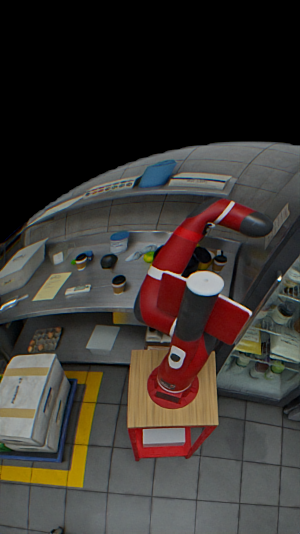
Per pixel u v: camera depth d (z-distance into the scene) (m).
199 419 1.082
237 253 1.171
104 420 1.690
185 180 0.435
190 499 1.874
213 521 1.920
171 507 1.828
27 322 1.239
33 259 0.604
